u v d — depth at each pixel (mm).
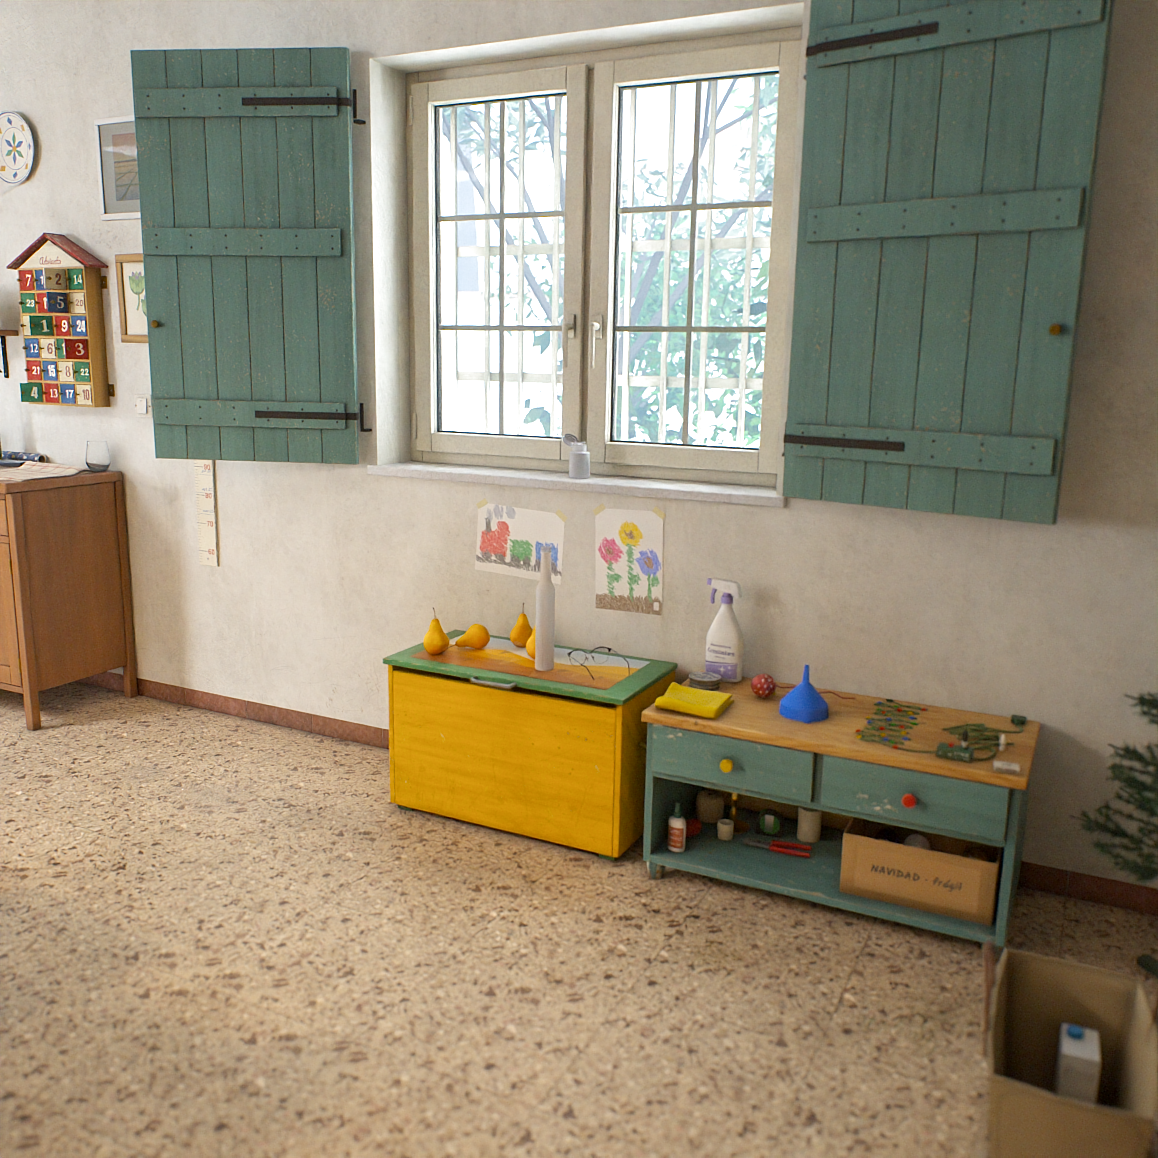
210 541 3772
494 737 2906
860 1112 1896
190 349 3344
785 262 2870
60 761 3431
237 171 3217
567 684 2803
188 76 3178
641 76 2958
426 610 3417
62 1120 1840
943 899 2430
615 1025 2130
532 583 3222
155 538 3911
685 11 2723
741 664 2873
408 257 3422
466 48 3035
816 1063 2026
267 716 3809
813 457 2689
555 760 2830
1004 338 2361
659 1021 2145
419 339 3432
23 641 3630
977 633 2666
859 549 2762
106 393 3875
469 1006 2183
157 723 3794
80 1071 1965
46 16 3705
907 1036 2112
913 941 2458
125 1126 1829
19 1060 1993
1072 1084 1796
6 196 3949
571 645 3199
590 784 2794
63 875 2692
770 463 2985
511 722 2872
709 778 2577
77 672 3838
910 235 2445
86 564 3823
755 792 2546
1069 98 2211
